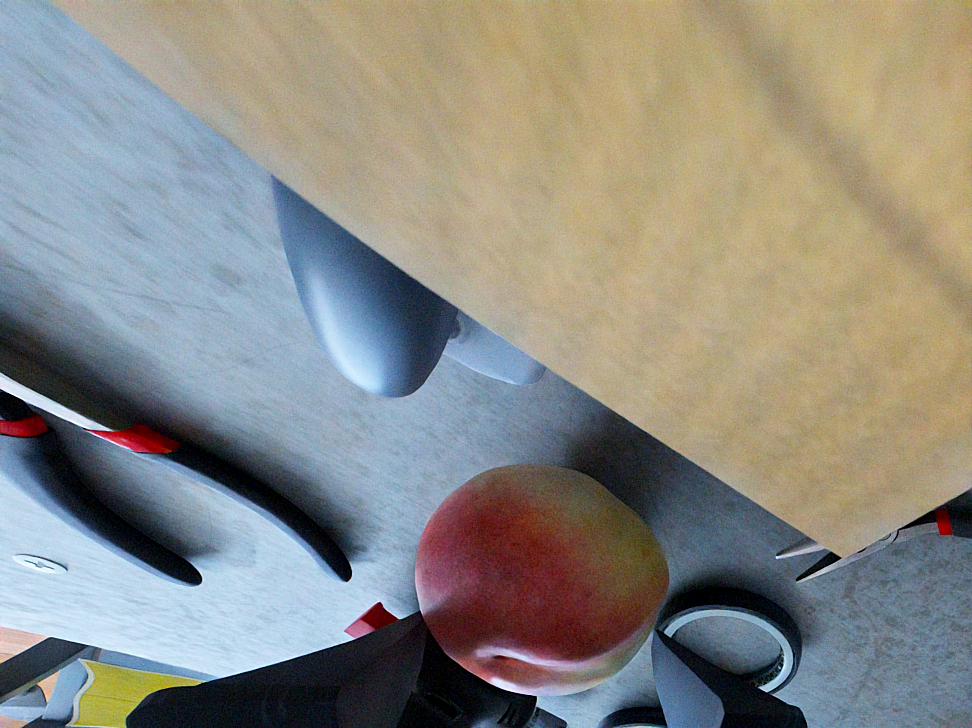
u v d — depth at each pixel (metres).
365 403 0.238
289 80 0.065
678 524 0.270
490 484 0.215
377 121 0.064
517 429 0.242
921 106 0.050
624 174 0.060
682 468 0.250
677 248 0.064
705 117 0.055
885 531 0.095
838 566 0.271
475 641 0.217
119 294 0.224
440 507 0.220
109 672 1.345
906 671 0.334
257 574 0.301
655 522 0.270
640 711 0.361
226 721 0.160
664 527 0.271
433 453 0.251
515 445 0.246
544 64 0.056
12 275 0.226
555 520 0.210
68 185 0.209
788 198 0.058
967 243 0.057
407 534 0.280
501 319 0.078
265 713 0.161
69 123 0.200
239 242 0.209
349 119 0.065
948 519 0.254
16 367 0.239
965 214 0.055
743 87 0.052
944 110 0.050
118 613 0.323
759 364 0.074
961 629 0.310
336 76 0.063
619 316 0.073
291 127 0.068
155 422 0.252
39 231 0.217
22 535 0.294
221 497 0.272
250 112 0.069
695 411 0.083
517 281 0.073
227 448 0.256
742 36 0.050
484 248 0.071
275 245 0.207
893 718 0.364
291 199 0.143
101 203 0.210
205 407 0.245
